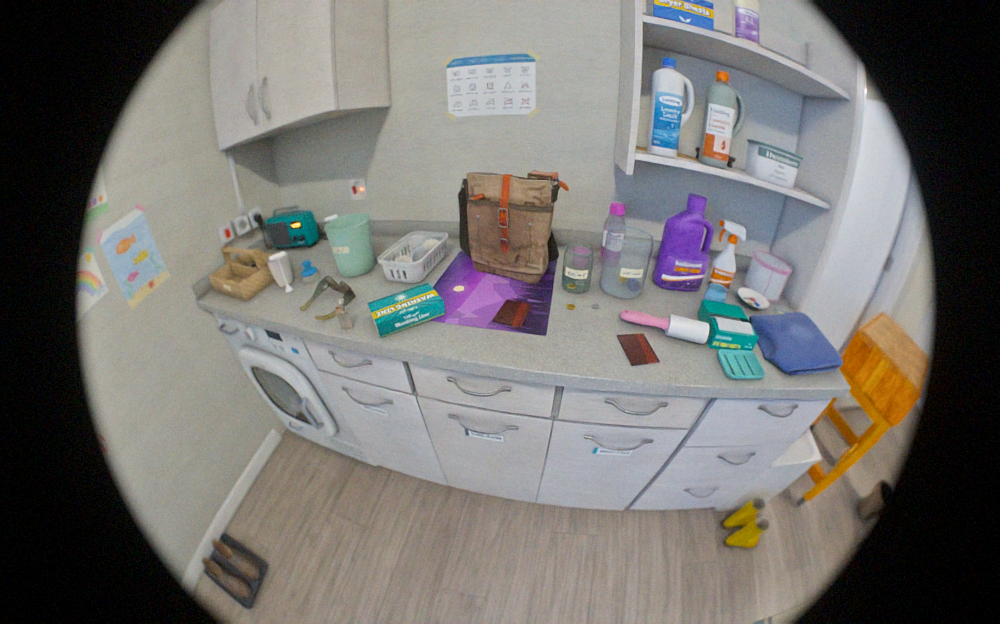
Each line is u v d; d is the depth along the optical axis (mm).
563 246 1107
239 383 1078
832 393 481
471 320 742
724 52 516
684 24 449
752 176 650
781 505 912
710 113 584
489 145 976
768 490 856
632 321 702
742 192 851
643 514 1062
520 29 727
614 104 815
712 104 567
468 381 701
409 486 1206
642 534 984
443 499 1165
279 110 687
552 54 761
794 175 578
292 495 1067
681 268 811
